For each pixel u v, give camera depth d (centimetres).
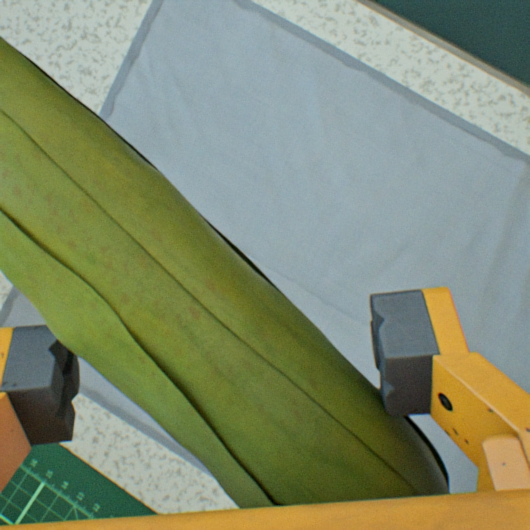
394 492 15.2
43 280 15.0
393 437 15.7
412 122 40.8
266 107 41.9
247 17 41.7
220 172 42.6
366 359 42.0
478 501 11.9
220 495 43.9
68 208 14.6
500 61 67.6
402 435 15.9
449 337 15.1
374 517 11.9
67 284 14.8
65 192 14.6
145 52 42.7
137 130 43.1
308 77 41.5
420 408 15.8
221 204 42.7
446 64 40.4
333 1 41.1
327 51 41.2
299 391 15.0
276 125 41.9
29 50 43.8
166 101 42.8
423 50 40.5
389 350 15.1
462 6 67.7
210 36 42.1
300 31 41.4
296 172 41.9
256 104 42.0
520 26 67.1
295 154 41.9
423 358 14.9
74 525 12.5
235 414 14.9
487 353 41.0
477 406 14.2
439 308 15.6
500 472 12.9
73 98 16.6
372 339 16.9
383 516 11.9
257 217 42.4
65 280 14.8
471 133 40.4
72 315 15.1
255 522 12.1
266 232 42.4
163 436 44.1
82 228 14.6
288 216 42.2
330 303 42.1
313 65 41.4
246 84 42.0
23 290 15.5
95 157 14.9
